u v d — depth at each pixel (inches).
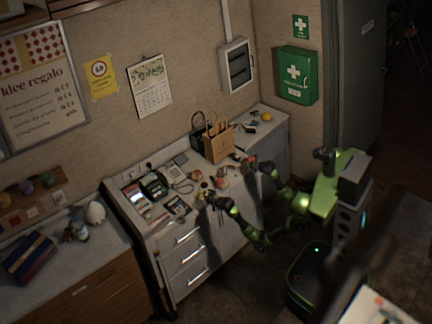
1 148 67.45
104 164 83.66
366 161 55.88
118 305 66.43
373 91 105.92
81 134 79.03
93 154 81.49
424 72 161.94
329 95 91.18
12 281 59.69
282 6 98.27
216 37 102.10
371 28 98.01
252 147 96.97
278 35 103.04
